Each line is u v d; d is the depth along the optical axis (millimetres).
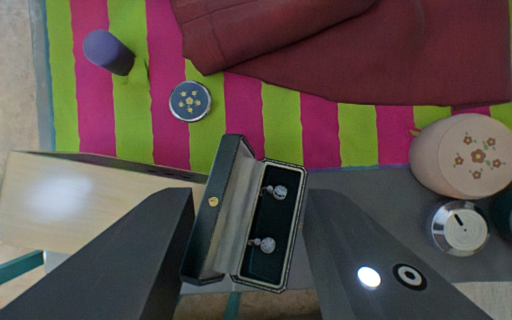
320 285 82
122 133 215
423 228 209
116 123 216
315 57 210
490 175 180
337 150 214
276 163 119
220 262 101
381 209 214
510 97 200
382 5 209
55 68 216
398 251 74
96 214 144
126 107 215
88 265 65
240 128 215
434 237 200
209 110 210
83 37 216
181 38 215
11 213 144
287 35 189
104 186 144
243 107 215
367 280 64
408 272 66
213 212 86
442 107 213
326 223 83
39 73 217
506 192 213
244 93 215
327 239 77
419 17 197
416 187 214
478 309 59
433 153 183
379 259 70
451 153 180
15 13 1084
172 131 215
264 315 1075
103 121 216
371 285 63
